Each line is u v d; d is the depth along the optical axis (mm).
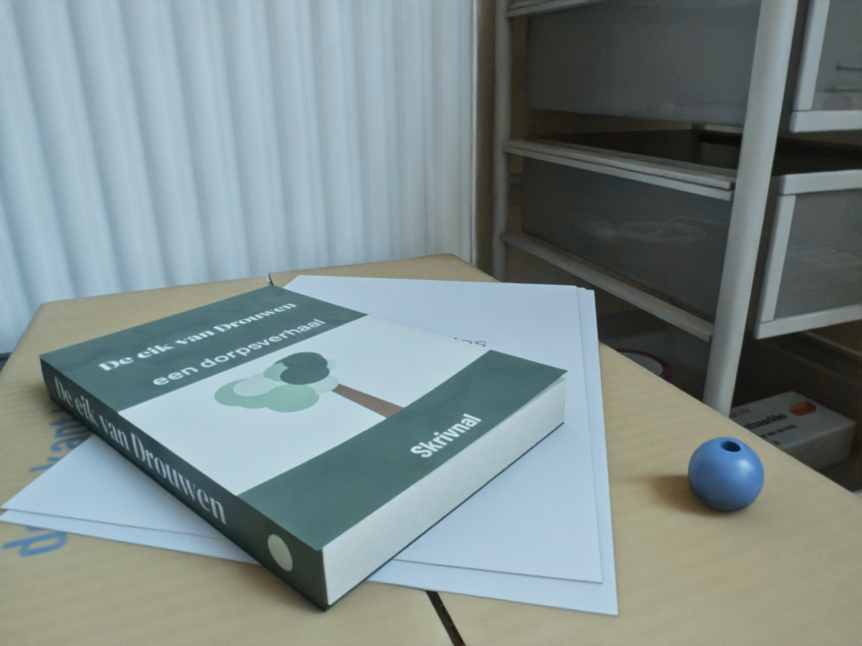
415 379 261
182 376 268
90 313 415
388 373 267
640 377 314
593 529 206
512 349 345
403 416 233
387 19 497
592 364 327
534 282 823
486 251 781
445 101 531
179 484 218
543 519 211
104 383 263
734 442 216
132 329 321
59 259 466
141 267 485
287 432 224
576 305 410
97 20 421
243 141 483
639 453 250
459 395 247
